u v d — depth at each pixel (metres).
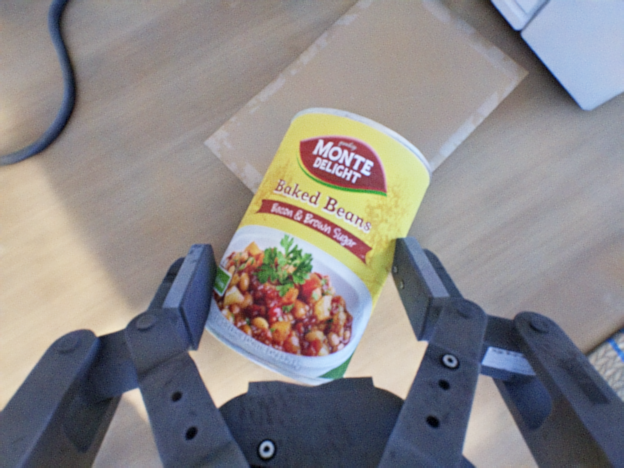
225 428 0.060
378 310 0.186
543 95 0.206
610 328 0.185
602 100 0.186
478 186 0.197
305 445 0.063
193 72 0.209
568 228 0.193
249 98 0.206
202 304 0.114
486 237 0.193
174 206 0.195
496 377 0.093
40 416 0.067
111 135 0.202
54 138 0.199
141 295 0.187
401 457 0.054
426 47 0.211
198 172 0.199
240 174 0.198
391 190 0.122
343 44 0.211
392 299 0.187
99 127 0.203
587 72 0.183
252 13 0.215
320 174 0.120
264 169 0.199
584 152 0.200
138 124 0.203
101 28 0.213
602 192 0.197
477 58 0.210
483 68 0.209
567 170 0.199
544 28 0.190
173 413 0.063
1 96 0.206
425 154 0.200
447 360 0.071
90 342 0.084
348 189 0.118
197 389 0.067
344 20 0.213
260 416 0.068
